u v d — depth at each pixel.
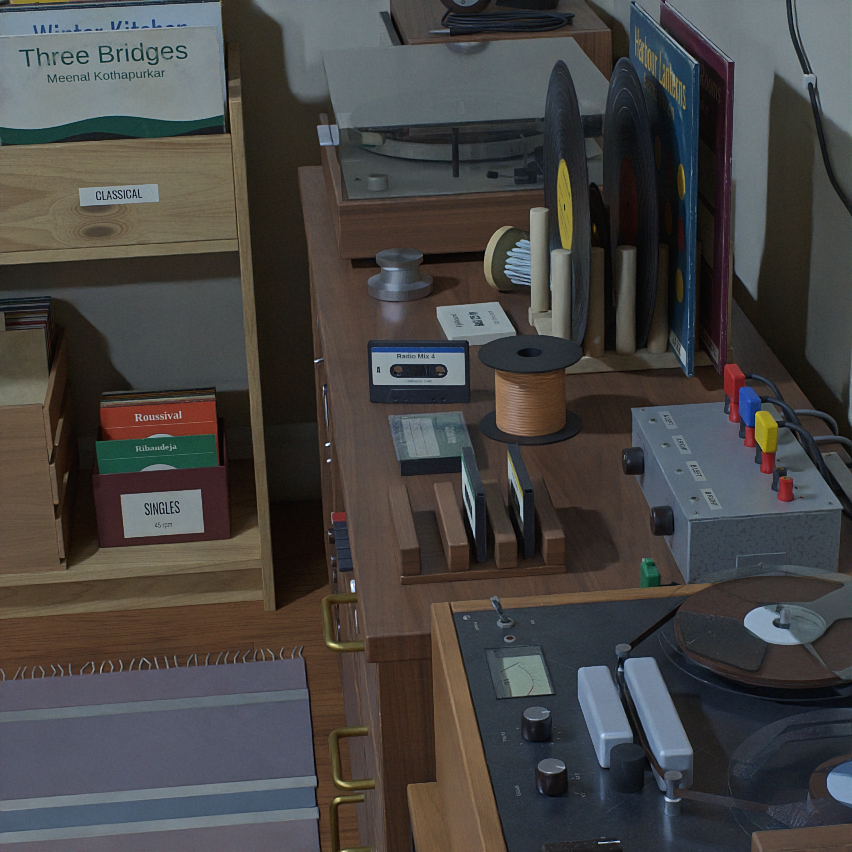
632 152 2.051
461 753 1.324
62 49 2.744
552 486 1.817
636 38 2.150
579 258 2.018
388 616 1.597
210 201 2.854
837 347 2.092
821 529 1.618
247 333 2.934
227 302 3.352
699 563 1.619
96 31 2.736
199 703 2.850
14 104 2.781
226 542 3.139
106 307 3.335
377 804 1.743
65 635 3.059
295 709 2.826
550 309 2.205
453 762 1.394
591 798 1.269
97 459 3.177
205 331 3.367
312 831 2.547
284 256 3.331
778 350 2.333
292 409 3.436
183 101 2.804
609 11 3.229
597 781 1.286
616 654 1.438
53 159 2.809
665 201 2.054
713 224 1.992
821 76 2.085
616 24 3.211
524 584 1.641
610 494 1.797
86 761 2.717
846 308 2.051
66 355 3.282
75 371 3.372
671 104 1.994
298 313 3.372
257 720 2.802
